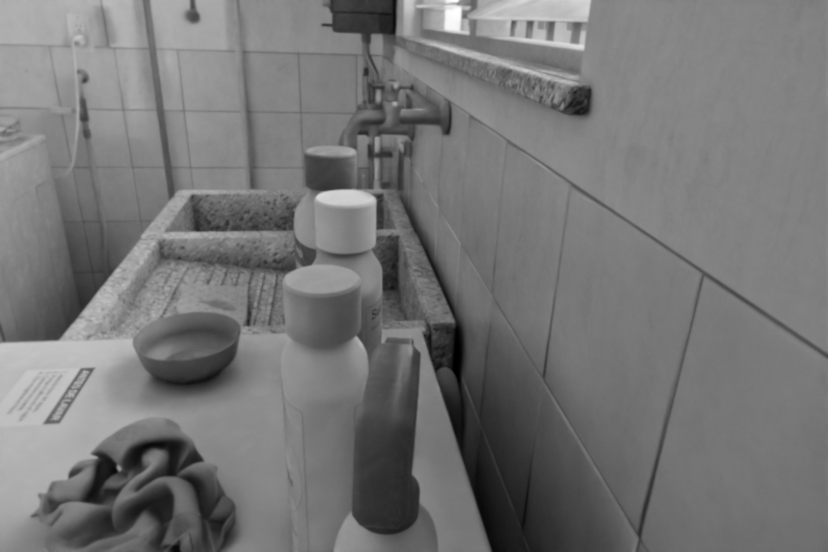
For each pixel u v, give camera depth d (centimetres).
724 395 33.0
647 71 39.9
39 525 50.2
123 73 207.3
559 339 56.4
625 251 43.5
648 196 40.2
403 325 95.8
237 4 199.6
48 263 199.8
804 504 27.5
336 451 40.5
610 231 45.7
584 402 51.2
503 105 72.1
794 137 27.6
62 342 77.4
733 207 31.8
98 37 201.9
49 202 201.3
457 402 87.4
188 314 76.3
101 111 211.1
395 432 25.3
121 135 215.1
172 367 66.4
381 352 29.9
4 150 176.6
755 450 30.6
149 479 50.9
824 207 26.0
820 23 26.0
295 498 43.1
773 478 29.4
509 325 72.4
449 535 50.7
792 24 27.5
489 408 82.0
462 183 94.8
